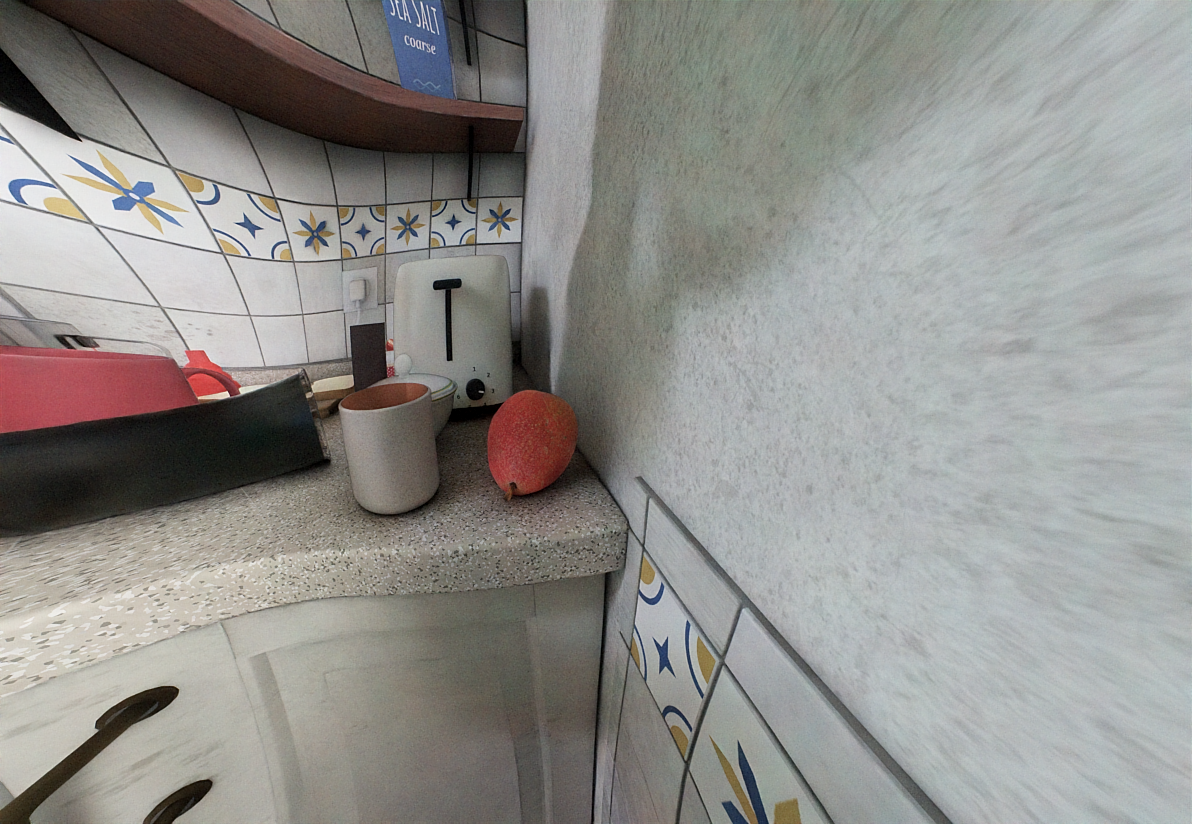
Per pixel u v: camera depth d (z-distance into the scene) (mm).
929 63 79
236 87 510
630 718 286
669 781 215
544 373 581
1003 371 68
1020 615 71
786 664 117
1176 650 62
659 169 195
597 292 322
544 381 585
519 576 263
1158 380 60
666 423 223
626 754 303
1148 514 61
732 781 150
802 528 122
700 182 159
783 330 126
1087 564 65
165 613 199
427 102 481
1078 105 66
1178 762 65
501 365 473
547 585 321
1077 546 65
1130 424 61
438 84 523
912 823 88
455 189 674
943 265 74
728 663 153
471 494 308
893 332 83
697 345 184
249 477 276
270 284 619
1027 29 71
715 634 165
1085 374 63
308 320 659
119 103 541
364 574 228
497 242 739
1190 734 64
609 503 302
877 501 91
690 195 170
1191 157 60
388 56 576
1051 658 69
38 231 562
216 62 480
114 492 238
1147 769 67
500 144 626
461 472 343
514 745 394
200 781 282
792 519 127
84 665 199
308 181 590
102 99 539
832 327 103
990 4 74
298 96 489
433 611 298
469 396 452
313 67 445
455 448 393
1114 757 69
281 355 660
